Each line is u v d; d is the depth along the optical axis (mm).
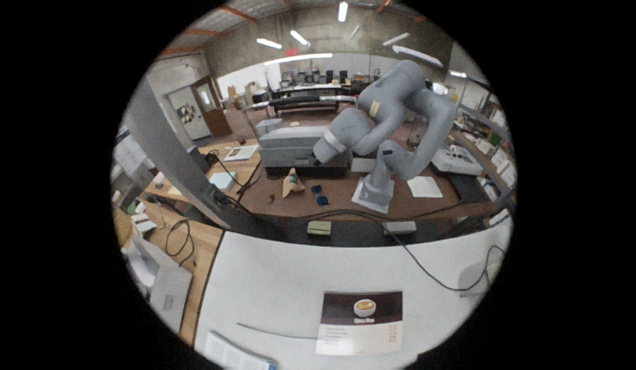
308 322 272
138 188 1330
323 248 446
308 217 539
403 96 217
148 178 1597
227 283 350
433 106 194
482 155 737
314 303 316
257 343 210
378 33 3796
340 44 4799
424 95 208
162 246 413
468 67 2320
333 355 186
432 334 153
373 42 4321
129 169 1076
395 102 217
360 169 688
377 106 233
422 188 581
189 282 309
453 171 562
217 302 292
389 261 381
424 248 382
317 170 645
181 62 1538
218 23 2473
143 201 681
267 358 174
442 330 146
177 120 2185
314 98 396
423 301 251
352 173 697
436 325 170
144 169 1472
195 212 1402
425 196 547
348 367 149
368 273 366
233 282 356
